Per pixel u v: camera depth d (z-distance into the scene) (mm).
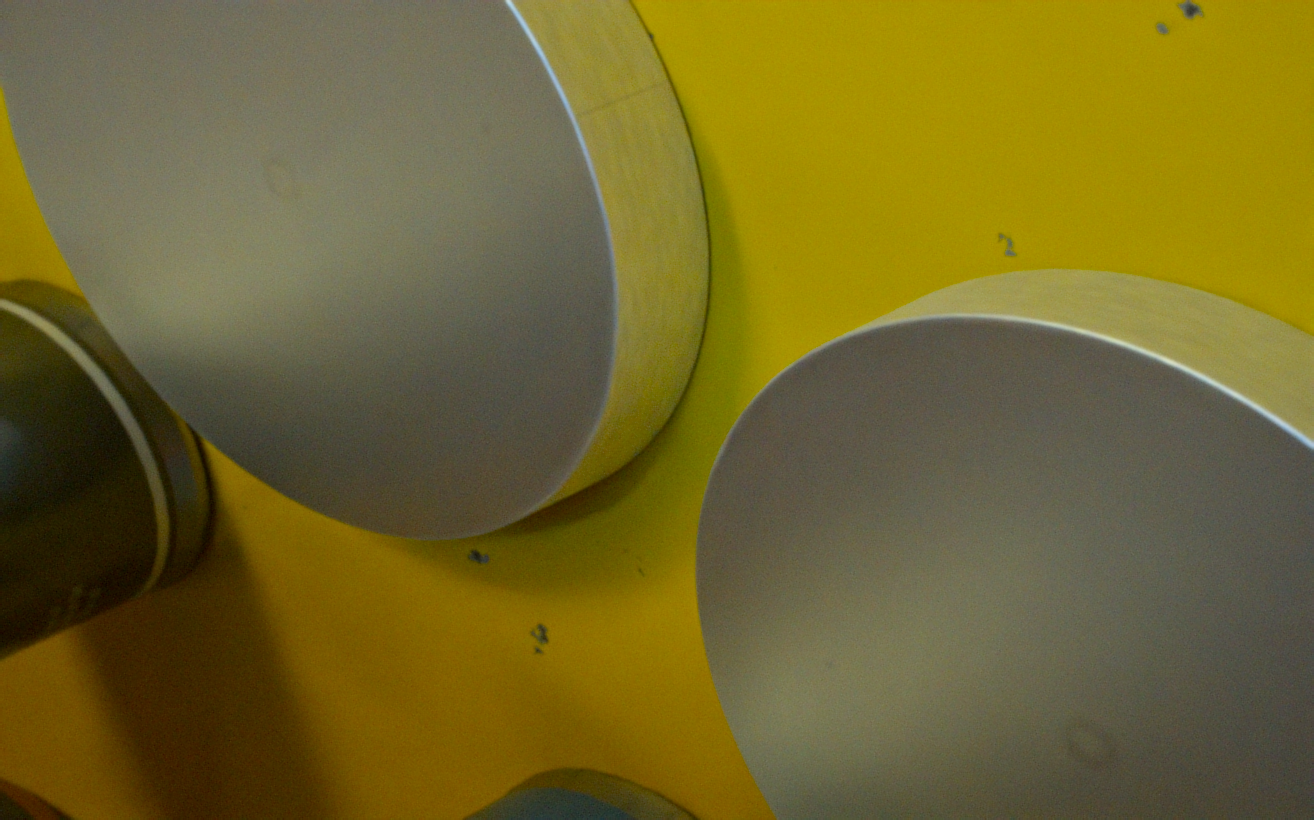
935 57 375
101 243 485
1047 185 372
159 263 477
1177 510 357
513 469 439
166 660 566
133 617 567
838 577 402
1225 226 357
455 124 414
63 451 508
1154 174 361
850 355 382
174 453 522
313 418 467
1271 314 358
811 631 411
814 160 397
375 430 458
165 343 485
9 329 519
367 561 507
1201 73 350
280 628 535
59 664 594
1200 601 361
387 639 514
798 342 414
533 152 405
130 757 592
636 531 456
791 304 412
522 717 497
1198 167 356
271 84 437
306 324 457
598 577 467
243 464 486
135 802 598
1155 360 349
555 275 414
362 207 436
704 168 411
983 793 402
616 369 415
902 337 375
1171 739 374
